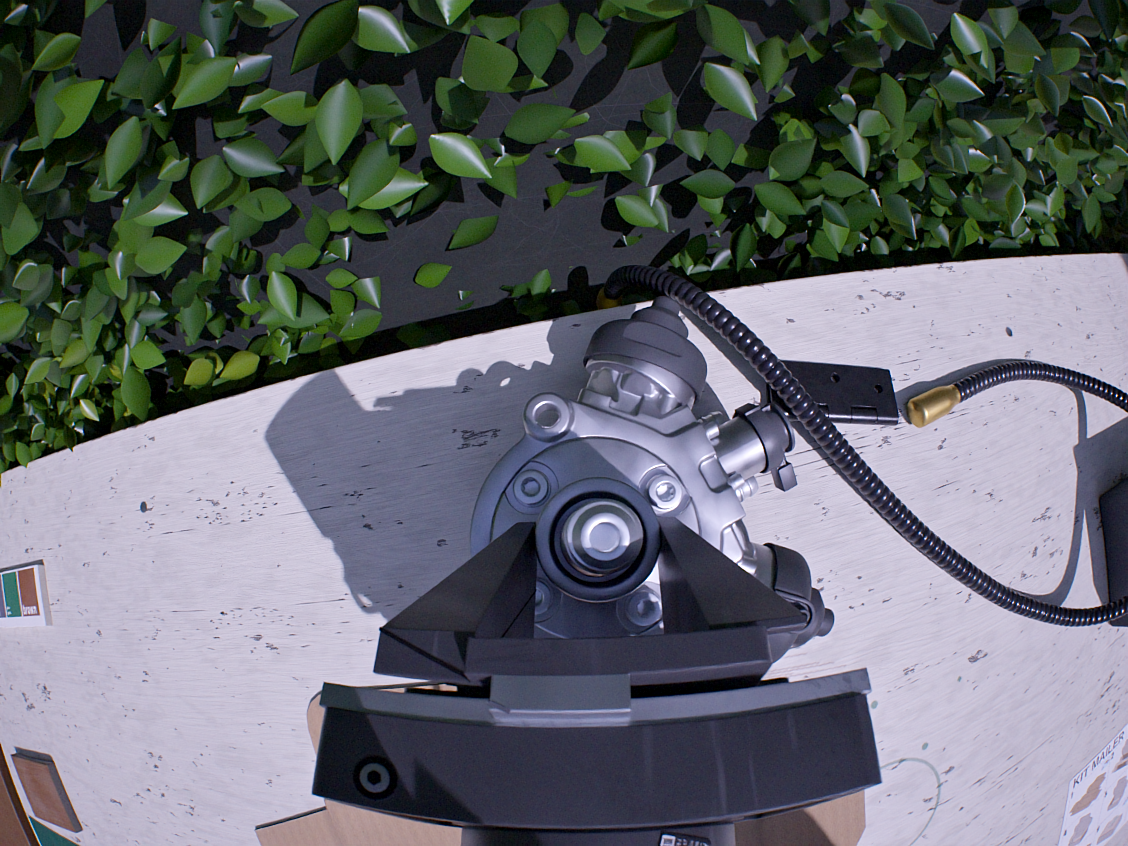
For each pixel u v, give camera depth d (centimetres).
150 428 27.4
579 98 23.0
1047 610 22.0
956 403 25.9
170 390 38.2
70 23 8.3
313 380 28.0
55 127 9.4
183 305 23.9
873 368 27.3
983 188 27.8
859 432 26.9
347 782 6.8
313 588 25.1
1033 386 27.5
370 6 14.2
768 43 20.1
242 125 17.7
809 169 31.0
